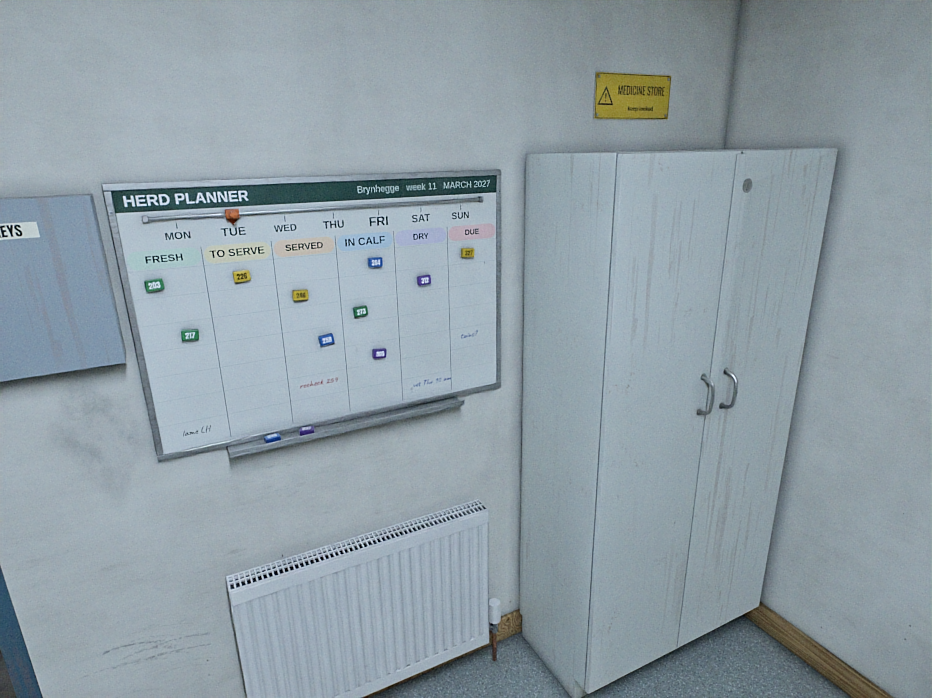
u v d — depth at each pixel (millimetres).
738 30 1934
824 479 1919
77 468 1390
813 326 1869
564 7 1633
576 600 1827
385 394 1694
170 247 1340
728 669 2057
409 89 1501
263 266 1444
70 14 1159
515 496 2051
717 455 1823
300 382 1568
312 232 1475
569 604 1868
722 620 2105
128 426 1415
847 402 1812
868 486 1796
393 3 1427
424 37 1482
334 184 1467
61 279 1209
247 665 1617
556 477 1815
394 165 1537
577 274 1561
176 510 1524
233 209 1360
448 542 1818
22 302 1189
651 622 1907
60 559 1428
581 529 1739
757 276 1678
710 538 1930
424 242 1620
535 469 1921
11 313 1186
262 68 1337
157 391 1411
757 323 1736
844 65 1665
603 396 1549
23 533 1375
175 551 1552
